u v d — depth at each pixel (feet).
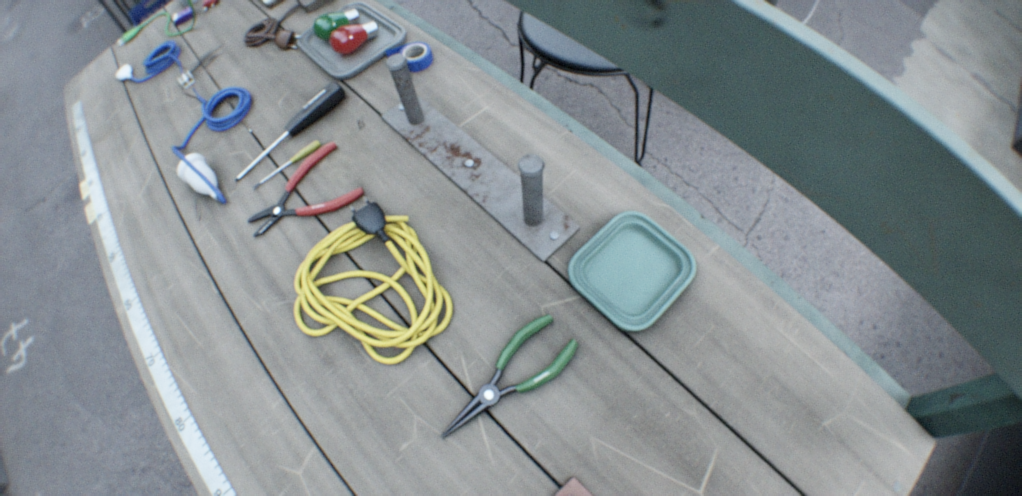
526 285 1.590
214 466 1.347
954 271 0.816
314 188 1.826
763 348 1.438
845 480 1.219
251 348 1.541
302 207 1.789
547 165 1.804
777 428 1.320
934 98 5.204
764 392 1.374
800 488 1.229
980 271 0.753
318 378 1.480
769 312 1.491
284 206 1.797
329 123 1.982
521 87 2.132
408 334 1.454
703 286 1.549
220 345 1.546
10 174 5.767
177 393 1.464
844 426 1.296
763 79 0.951
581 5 1.231
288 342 1.541
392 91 2.041
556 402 1.412
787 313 1.484
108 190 1.937
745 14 0.868
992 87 5.340
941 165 0.713
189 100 2.165
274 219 1.749
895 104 0.727
